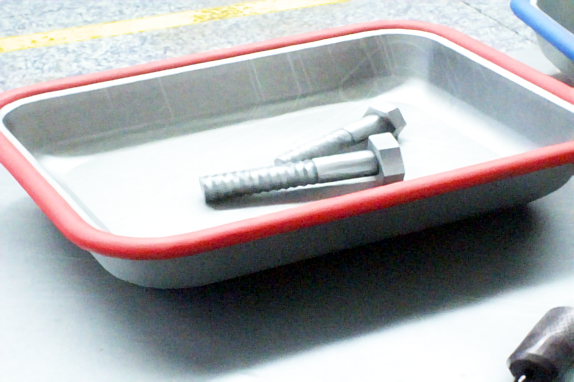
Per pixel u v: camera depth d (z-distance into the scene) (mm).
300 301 374
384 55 471
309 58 460
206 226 391
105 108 435
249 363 348
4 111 417
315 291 378
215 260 356
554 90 416
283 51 455
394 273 386
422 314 366
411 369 344
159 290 381
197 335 360
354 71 469
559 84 418
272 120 455
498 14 2757
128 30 2730
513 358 332
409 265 389
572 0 502
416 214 379
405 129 446
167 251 338
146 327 364
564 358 332
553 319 342
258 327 363
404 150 432
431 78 466
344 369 345
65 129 432
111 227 392
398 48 470
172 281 357
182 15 2798
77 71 2547
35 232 412
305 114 458
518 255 393
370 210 359
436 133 443
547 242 399
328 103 464
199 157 431
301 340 357
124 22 2771
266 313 369
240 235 344
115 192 412
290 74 459
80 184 417
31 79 2519
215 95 450
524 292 375
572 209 416
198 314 369
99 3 2877
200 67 445
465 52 449
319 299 374
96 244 341
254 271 370
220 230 343
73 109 431
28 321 368
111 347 356
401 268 388
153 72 440
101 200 407
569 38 451
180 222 394
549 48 482
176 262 350
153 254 338
